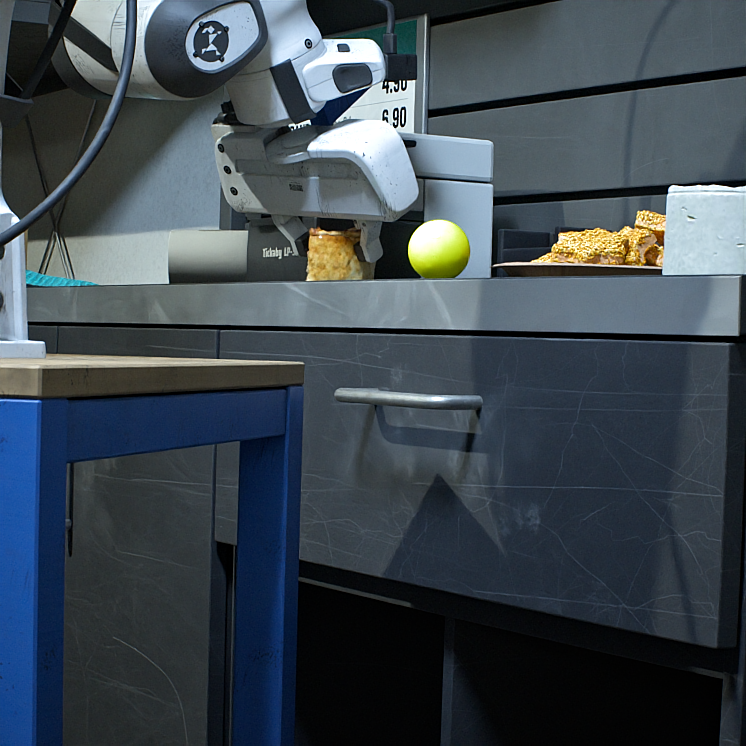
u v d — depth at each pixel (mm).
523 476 1263
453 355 1333
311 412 1493
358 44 1599
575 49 1856
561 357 1232
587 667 1442
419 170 1805
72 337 1881
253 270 1863
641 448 1164
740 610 1114
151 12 1464
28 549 912
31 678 913
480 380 1306
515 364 1273
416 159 1803
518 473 1268
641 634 1192
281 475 1298
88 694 1839
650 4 1761
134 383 1026
